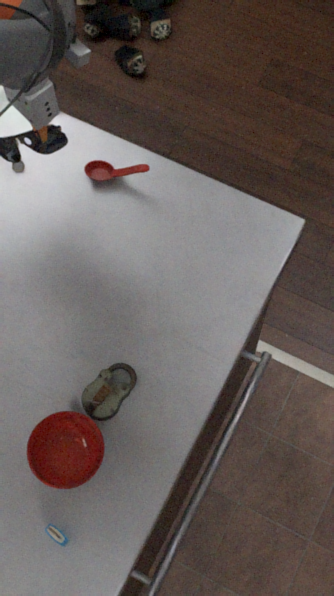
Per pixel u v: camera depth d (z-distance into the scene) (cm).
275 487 217.2
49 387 140.1
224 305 145.6
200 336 143.4
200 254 149.5
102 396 136.9
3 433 137.1
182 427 137.2
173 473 134.3
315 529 212.9
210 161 256.0
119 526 131.1
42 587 127.7
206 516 214.5
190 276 147.9
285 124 261.0
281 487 217.1
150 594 140.4
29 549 129.9
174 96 265.5
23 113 133.2
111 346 142.9
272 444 221.6
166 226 151.8
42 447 133.7
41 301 146.3
